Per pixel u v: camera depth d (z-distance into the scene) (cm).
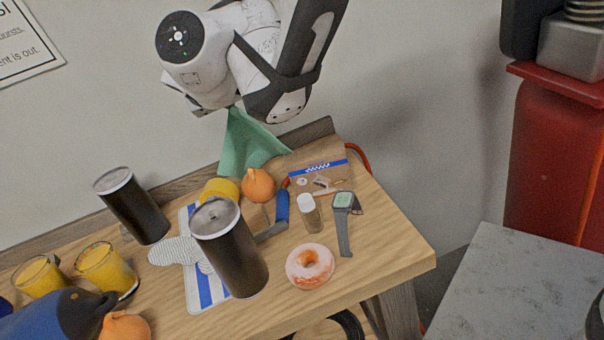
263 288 65.3
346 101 97.9
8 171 82.1
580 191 82.0
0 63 69.9
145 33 75.0
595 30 64.3
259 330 59.5
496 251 63.5
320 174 76.5
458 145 119.5
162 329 65.0
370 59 93.2
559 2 74.9
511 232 65.5
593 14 66.0
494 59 104.8
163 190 93.7
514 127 94.7
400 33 91.7
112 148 86.2
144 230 80.7
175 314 66.8
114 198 74.3
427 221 136.7
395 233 67.0
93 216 91.9
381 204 73.7
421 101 105.3
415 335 84.8
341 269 64.2
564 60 72.4
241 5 47.6
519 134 91.1
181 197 96.2
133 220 78.4
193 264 75.1
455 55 100.1
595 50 65.5
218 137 92.7
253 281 62.4
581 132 74.4
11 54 69.7
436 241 145.5
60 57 72.3
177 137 89.5
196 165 95.2
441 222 139.6
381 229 68.6
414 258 61.7
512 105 116.8
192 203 92.0
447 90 105.9
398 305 75.1
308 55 40.5
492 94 111.8
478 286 59.5
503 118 118.8
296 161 75.1
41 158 82.6
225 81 54.6
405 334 83.0
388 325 78.5
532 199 94.6
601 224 84.6
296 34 36.7
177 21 44.3
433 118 110.1
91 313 63.2
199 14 44.6
